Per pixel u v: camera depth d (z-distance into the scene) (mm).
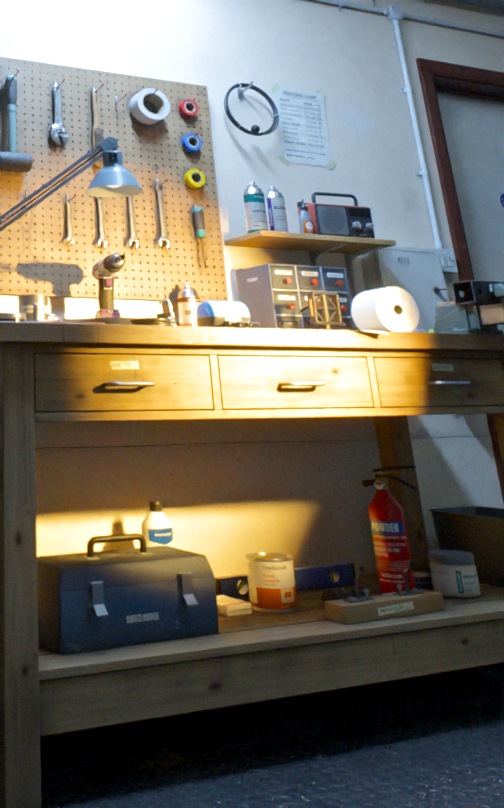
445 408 2116
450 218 3080
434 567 2166
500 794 1562
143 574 1790
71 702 1576
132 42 2837
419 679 2212
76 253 2465
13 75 2592
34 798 1490
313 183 2917
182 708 1646
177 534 2316
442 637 1905
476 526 2395
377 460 2631
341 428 2623
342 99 3104
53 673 1579
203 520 2357
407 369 2114
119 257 2145
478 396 2168
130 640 1728
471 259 3214
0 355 1753
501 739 1815
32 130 2581
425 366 2138
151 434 2387
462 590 2113
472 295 2221
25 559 1621
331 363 2037
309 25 3172
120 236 2538
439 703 2035
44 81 2626
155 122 2692
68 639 1680
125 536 1883
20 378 1739
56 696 1570
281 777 1643
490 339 2204
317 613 1973
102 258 2306
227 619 1931
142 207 2601
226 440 2466
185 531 2327
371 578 2355
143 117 2666
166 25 2917
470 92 3485
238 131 2874
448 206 3095
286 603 1992
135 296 2488
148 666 1650
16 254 2395
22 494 1661
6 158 2420
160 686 1645
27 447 1696
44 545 2177
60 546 2191
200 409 1928
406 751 1758
